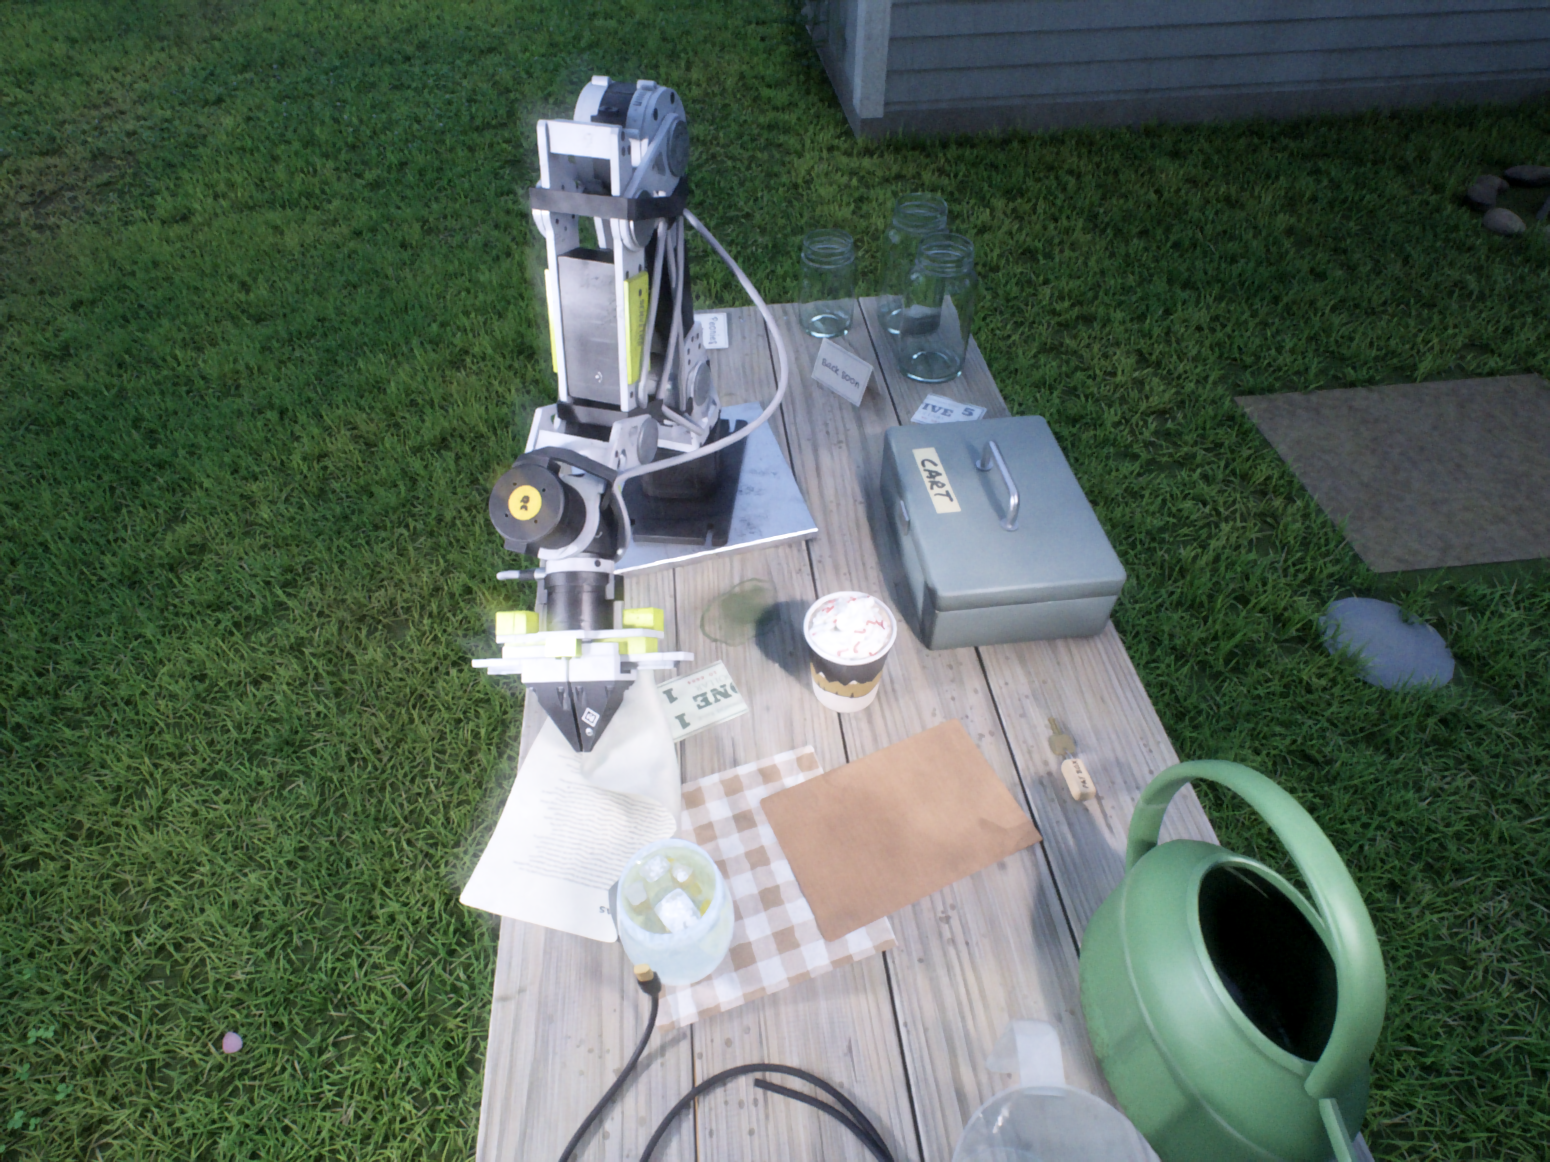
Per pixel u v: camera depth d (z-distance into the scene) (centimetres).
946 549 79.6
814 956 63.1
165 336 260.3
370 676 174.8
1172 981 49.2
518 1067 58.4
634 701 75.8
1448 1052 121.7
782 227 308.7
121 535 198.1
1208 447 221.8
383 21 479.6
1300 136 360.5
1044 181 326.2
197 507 206.0
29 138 373.6
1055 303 271.1
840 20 377.0
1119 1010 54.5
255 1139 117.6
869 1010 60.6
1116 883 66.7
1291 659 175.3
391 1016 129.5
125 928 138.8
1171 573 191.9
